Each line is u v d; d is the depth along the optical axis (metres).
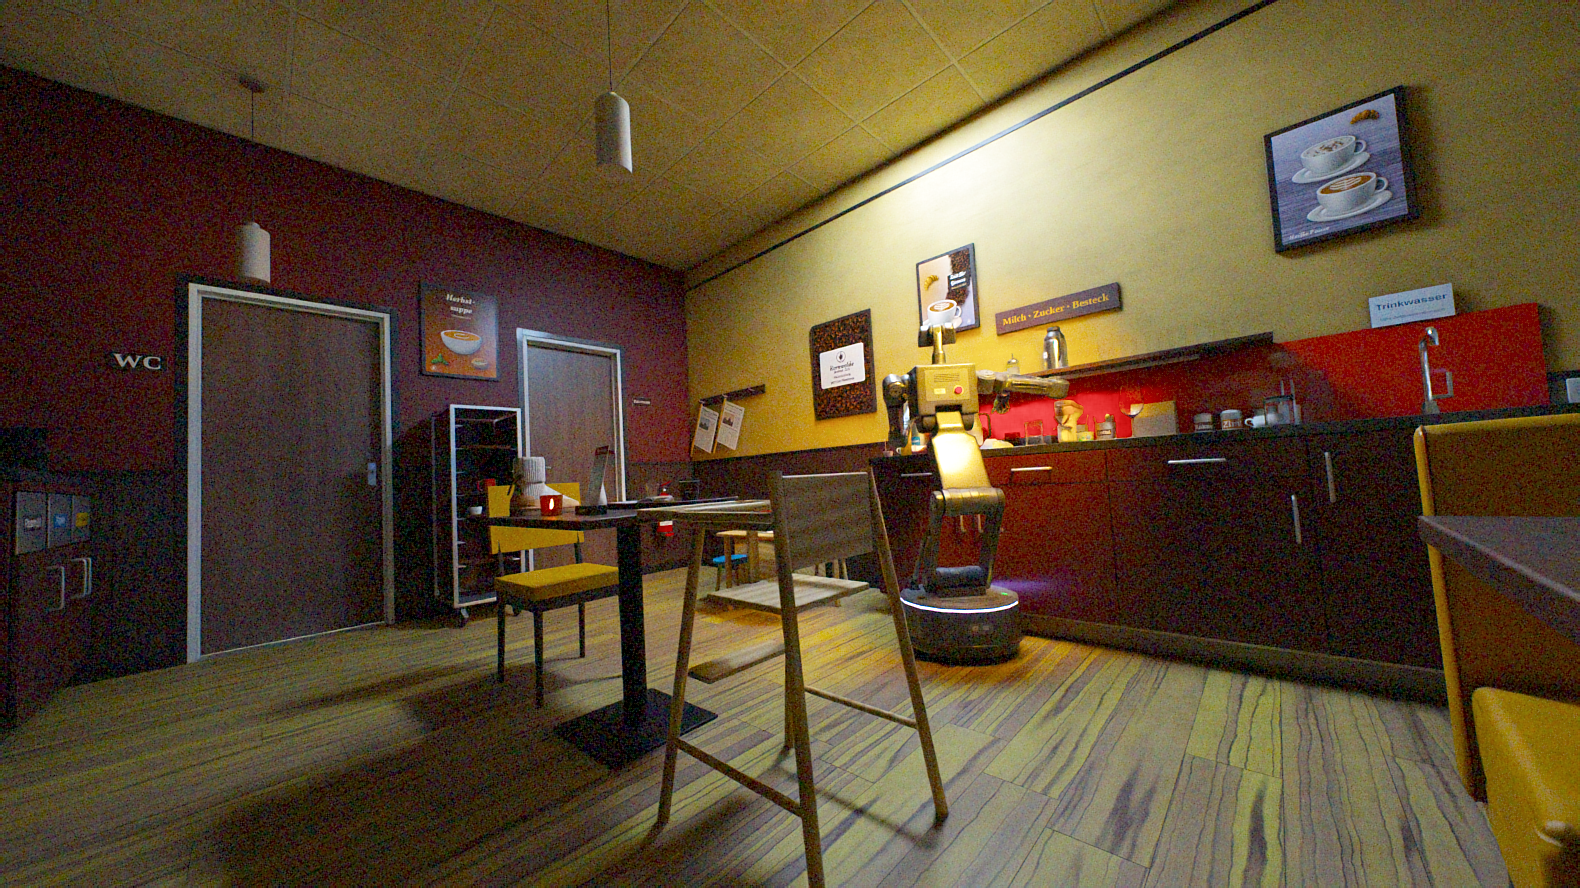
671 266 5.107
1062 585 2.304
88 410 2.550
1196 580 1.976
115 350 2.624
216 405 2.935
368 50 2.473
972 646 2.088
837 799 1.287
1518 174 1.788
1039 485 2.371
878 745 1.531
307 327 3.240
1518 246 1.788
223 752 1.707
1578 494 0.734
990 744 1.504
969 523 2.603
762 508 1.438
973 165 3.141
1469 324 1.854
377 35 2.396
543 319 4.202
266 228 3.060
